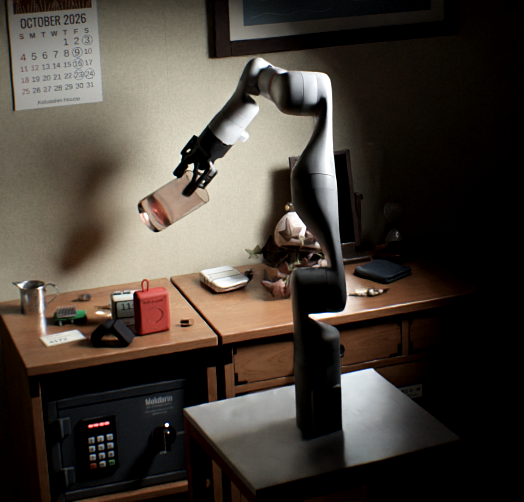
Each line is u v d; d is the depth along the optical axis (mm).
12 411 3367
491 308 3410
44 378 3191
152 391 3149
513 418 3512
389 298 3342
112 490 3168
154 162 3463
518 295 3433
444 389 3414
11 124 3309
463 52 3714
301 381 2758
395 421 2817
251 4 3452
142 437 3168
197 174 3249
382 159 3696
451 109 3739
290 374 3246
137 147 3438
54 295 3413
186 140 3481
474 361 3428
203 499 2934
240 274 3452
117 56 3368
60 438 3094
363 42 3576
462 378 3427
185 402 3188
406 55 3654
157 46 3400
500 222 3875
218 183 3539
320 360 2735
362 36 3571
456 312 3377
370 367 3321
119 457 3158
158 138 3453
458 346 3400
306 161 2807
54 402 3068
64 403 3077
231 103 3203
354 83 3616
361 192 3694
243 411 2880
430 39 3669
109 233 3461
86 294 3371
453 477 2743
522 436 3535
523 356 3480
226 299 3362
